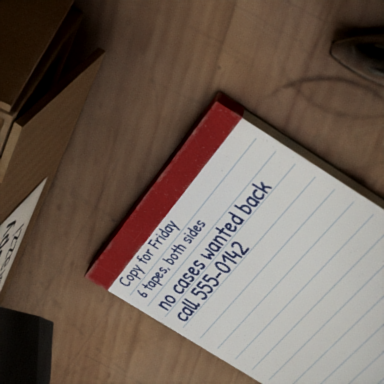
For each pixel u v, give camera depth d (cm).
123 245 42.3
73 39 38.3
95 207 42.6
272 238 40.7
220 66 37.9
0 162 31.9
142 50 38.1
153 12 37.2
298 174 38.8
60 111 34.8
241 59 37.5
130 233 41.9
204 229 41.1
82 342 46.9
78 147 41.1
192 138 38.8
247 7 36.4
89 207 42.6
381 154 38.5
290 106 38.2
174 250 42.0
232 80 38.1
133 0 37.1
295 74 37.4
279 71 37.5
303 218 39.8
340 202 39.1
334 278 41.1
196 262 42.1
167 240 41.7
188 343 45.7
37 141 33.9
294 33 36.6
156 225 41.4
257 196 39.7
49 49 34.7
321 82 37.4
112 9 37.5
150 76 38.7
